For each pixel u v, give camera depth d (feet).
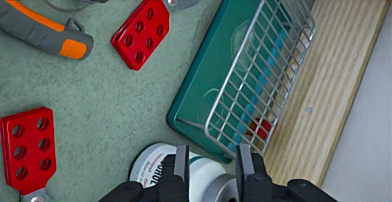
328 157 1.872
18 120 1.098
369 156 1.850
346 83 1.932
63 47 1.101
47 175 1.193
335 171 1.889
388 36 2.000
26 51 1.111
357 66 1.938
